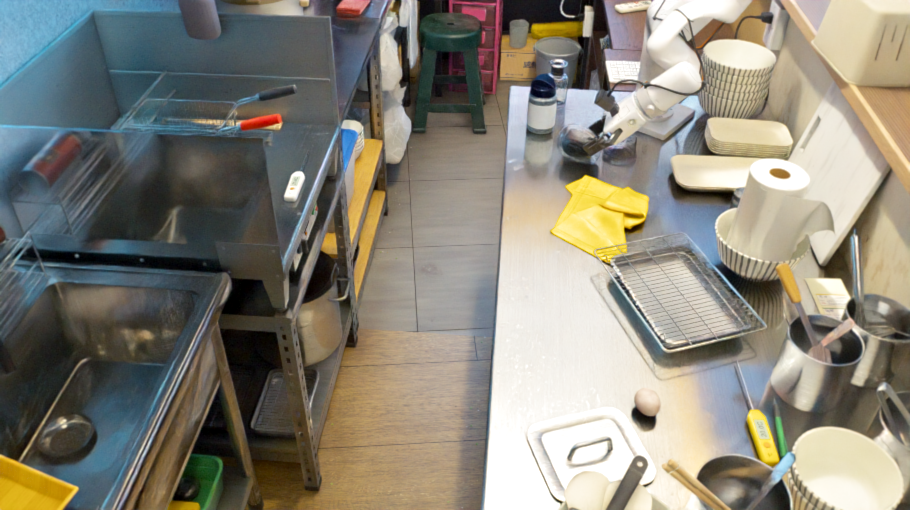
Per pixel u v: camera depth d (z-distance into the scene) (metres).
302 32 1.950
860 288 1.386
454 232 3.073
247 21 1.943
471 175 3.397
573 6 4.125
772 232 1.515
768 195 1.475
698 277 1.614
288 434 2.035
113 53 2.024
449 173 3.407
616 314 1.532
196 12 1.884
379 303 2.744
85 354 1.749
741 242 1.567
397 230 3.079
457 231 3.079
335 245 2.460
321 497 2.124
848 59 1.632
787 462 1.071
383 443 2.271
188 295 1.613
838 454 1.179
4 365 1.318
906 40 1.571
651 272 1.633
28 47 1.711
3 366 1.319
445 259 2.941
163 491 1.449
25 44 1.700
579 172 1.934
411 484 2.162
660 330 1.446
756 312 1.541
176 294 1.614
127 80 2.071
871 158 1.550
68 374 1.709
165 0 2.381
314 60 1.995
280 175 1.907
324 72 2.013
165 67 2.039
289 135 2.059
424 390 2.432
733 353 1.452
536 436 1.289
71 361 1.719
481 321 2.679
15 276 1.628
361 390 2.429
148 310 1.649
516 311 1.536
